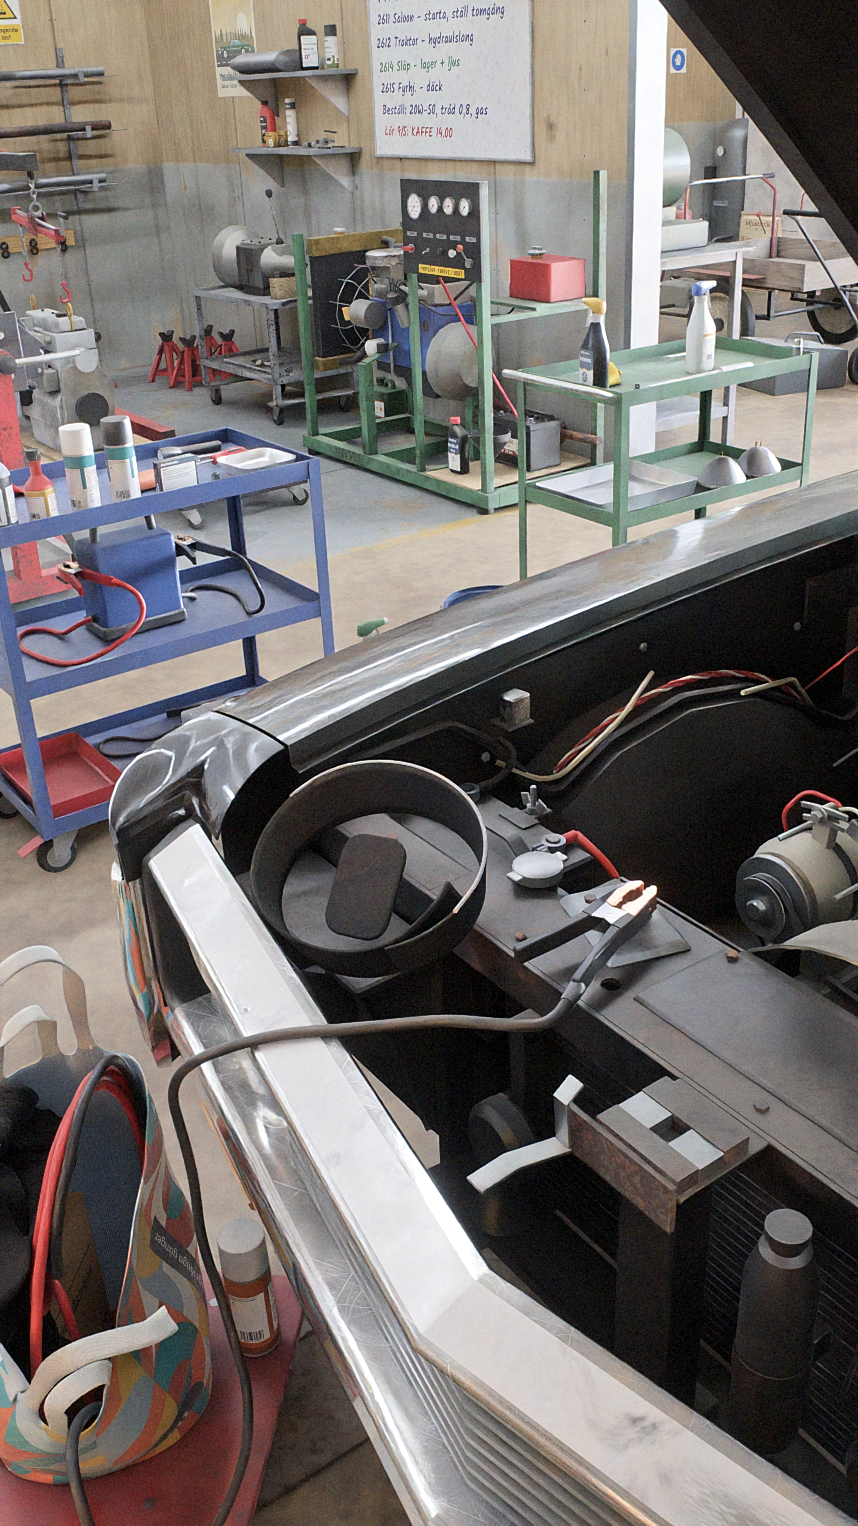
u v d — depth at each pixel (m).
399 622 4.461
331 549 5.182
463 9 5.730
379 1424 1.237
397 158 6.452
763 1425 1.139
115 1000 2.683
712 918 1.969
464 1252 1.078
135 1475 1.647
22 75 7.686
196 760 1.778
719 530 2.169
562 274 5.317
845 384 7.428
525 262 5.370
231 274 7.225
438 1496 1.164
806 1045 1.247
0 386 4.165
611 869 1.668
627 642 1.971
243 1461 1.468
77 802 3.095
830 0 1.441
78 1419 1.345
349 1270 1.395
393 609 4.572
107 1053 1.659
